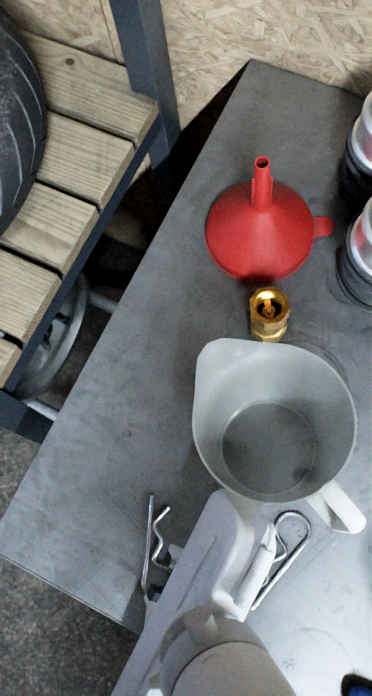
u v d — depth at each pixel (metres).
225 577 0.457
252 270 0.652
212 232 0.666
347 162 0.637
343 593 0.578
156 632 0.502
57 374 1.495
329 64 0.702
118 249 1.633
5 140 0.716
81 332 1.612
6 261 0.792
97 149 0.824
